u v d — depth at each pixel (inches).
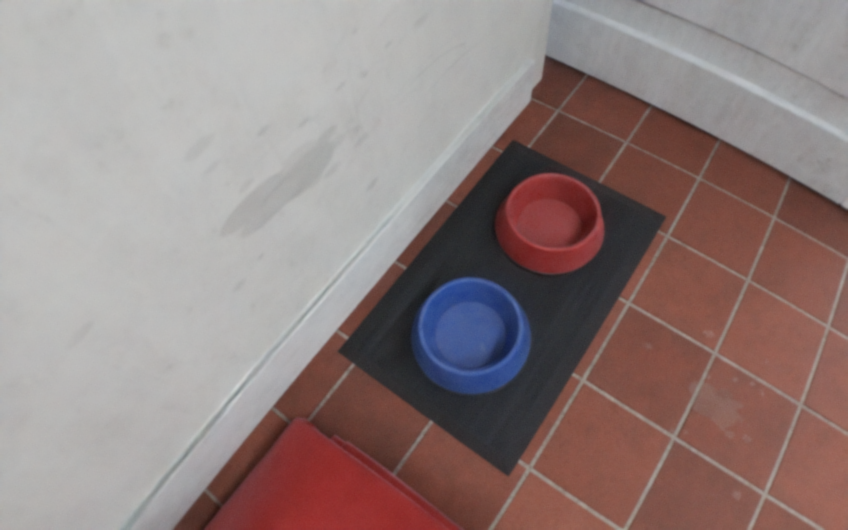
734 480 24.19
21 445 13.88
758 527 23.03
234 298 20.20
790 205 31.57
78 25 9.64
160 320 17.07
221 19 12.81
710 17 27.69
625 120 35.54
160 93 12.50
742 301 28.66
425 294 29.76
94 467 17.60
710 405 26.05
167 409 20.01
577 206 31.16
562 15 34.32
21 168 10.20
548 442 25.74
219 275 18.64
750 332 27.76
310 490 22.09
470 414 26.38
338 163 21.40
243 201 17.64
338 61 17.87
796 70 26.53
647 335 28.07
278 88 16.12
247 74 14.69
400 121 23.87
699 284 29.33
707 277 29.51
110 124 11.71
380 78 20.63
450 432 26.16
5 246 10.74
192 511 24.89
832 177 29.72
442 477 25.22
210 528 22.95
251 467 25.87
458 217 32.20
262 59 14.86
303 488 22.15
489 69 29.14
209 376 21.51
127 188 13.17
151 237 14.85
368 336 28.71
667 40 31.13
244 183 17.19
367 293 30.24
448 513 24.41
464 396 26.84
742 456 24.70
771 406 25.76
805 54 25.40
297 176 19.51
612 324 28.49
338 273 26.53
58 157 10.92
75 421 15.65
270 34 14.56
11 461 13.72
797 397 25.85
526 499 24.51
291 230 21.10
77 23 9.59
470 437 25.90
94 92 10.88
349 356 28.36
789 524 22.93
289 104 16.97
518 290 29.53
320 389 27.66
